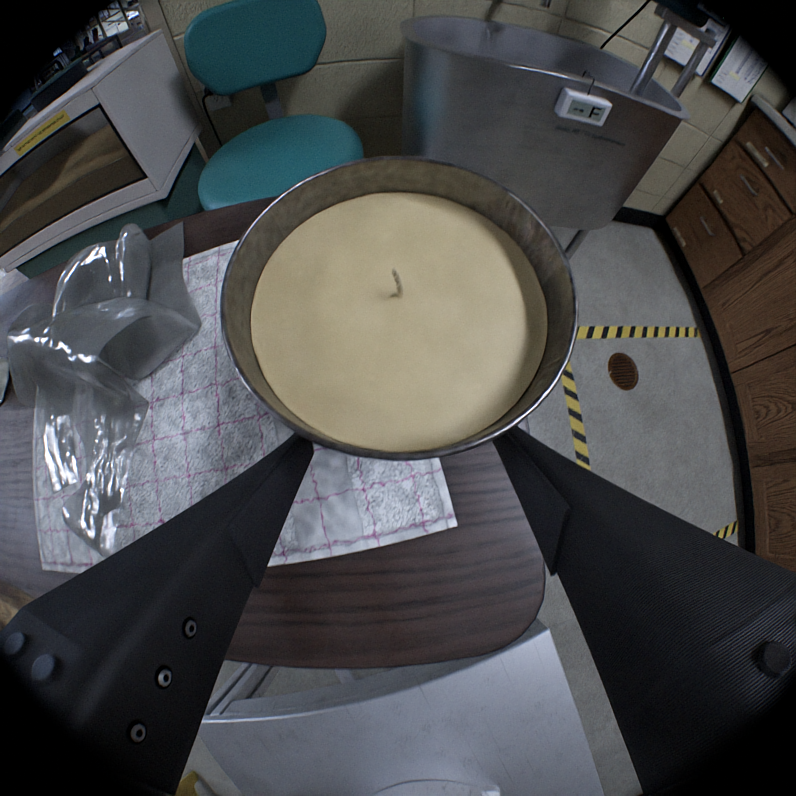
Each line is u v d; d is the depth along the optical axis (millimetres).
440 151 566
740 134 580
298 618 167
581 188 623
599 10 391
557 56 521
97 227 574
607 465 952
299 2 352
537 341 80
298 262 84
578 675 746
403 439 72
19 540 154
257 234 75
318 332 78
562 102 396
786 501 641
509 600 175
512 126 478
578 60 519
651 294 1158
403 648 165
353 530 182
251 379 63
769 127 440
